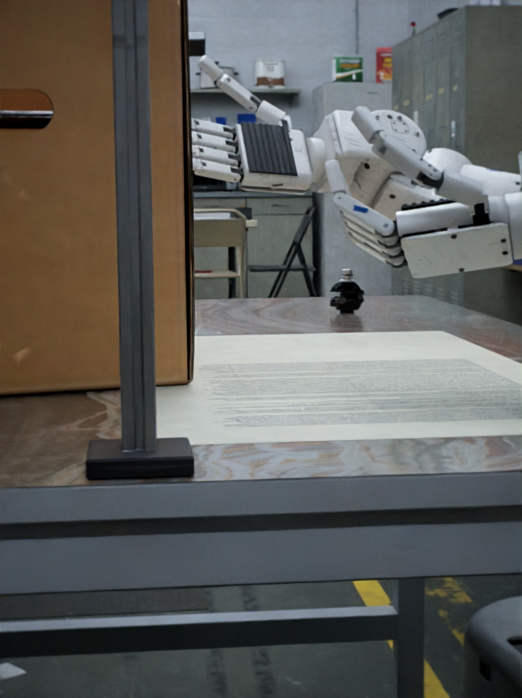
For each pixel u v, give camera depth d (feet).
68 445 2.647
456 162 4.889
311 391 3.338
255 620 6.456
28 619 8.715
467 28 21.212
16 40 3.213
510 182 4.794
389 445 2.611
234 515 2.316
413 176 3.086
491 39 21.273
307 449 2.578
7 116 3.684
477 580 9.487
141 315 2.356
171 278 3.420
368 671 7.696
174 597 9.097
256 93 31.784
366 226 3.251
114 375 3.394
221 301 6.265
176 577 2.350
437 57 23.132
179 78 3.368
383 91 30.004
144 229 2.335
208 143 4.680
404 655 6.557
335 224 30.259
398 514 2.380
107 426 2.863
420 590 6.525
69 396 3.303
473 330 4.804
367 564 2.385
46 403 3.194
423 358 3.988
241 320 5.289
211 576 2.357
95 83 3.293
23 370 3.308
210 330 4.905
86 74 3.282
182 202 3.408
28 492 2.271
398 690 6.577
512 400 3.158
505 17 21.253
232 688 7.452
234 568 2.360
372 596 9.130
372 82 32.438
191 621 6.444
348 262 30.397
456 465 2.411
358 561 2.383
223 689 7.438
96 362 3.373
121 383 2.365
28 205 3.267
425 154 4.949
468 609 8.826
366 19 32.238
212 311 5.721
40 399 3.259
